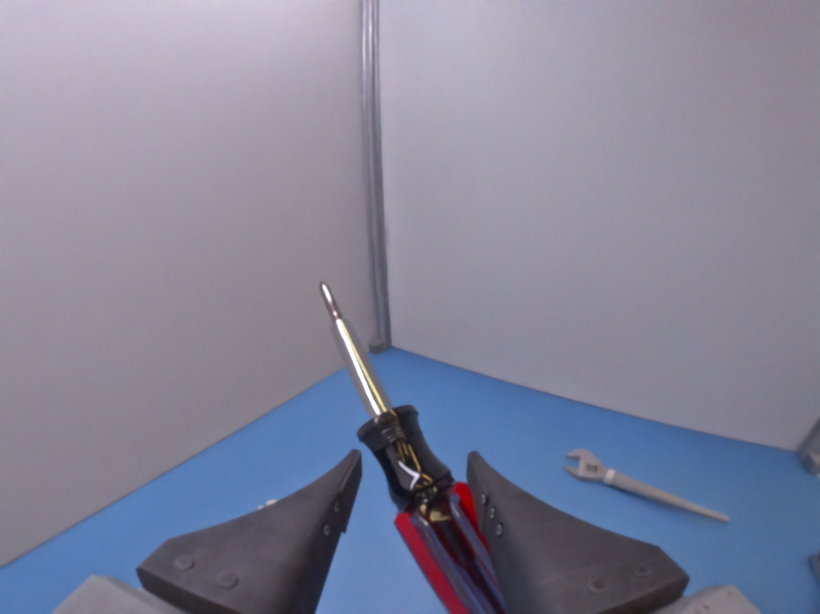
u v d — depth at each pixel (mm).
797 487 173
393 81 510
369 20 444
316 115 464
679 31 194
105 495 234
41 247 158
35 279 157
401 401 558
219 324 411
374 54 494
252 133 377
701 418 363
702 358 347
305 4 340
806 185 159
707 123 236
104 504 229
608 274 419
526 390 569
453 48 415
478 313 592
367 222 644
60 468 179
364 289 688
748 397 295
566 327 492
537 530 58
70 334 207
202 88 279
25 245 140
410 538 90
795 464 206
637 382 434
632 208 362
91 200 204
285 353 534
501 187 478
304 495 75
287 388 549
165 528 243
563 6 276
